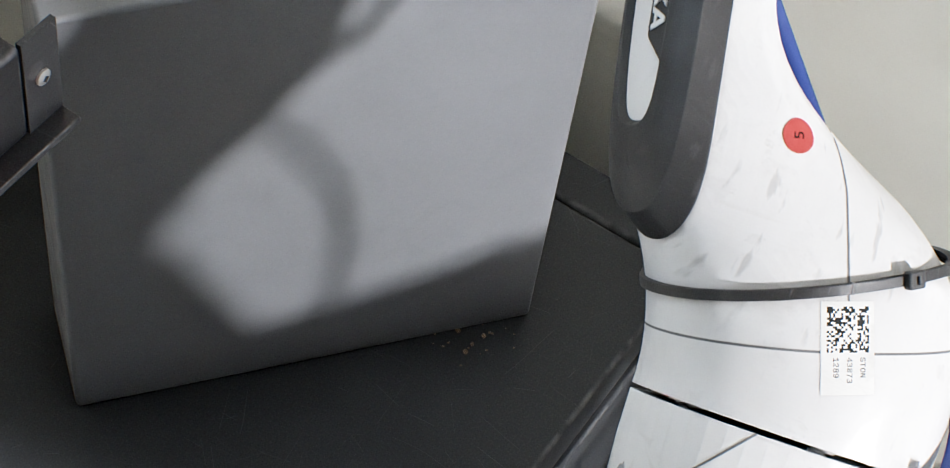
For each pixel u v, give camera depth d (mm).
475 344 1133
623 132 615
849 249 591
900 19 1121
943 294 607
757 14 589
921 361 600
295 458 1069
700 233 596
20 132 722
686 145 589
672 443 605
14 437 1055
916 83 1146
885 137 1191
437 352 1126
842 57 1168
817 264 589
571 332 1146
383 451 1079
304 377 1104
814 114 600
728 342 596
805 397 588
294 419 1085
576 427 1128
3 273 1125
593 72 1313
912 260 600
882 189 614
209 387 1092
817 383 588
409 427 1091
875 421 591
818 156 592
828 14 1152
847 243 591
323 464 1069
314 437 1079
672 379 612
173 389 1088
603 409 1165
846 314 589
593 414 1161
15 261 1132
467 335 1136
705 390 600
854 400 589
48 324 1106
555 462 1127
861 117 1192
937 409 608
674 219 599
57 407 1071
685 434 602
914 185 1202
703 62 586
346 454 1075
